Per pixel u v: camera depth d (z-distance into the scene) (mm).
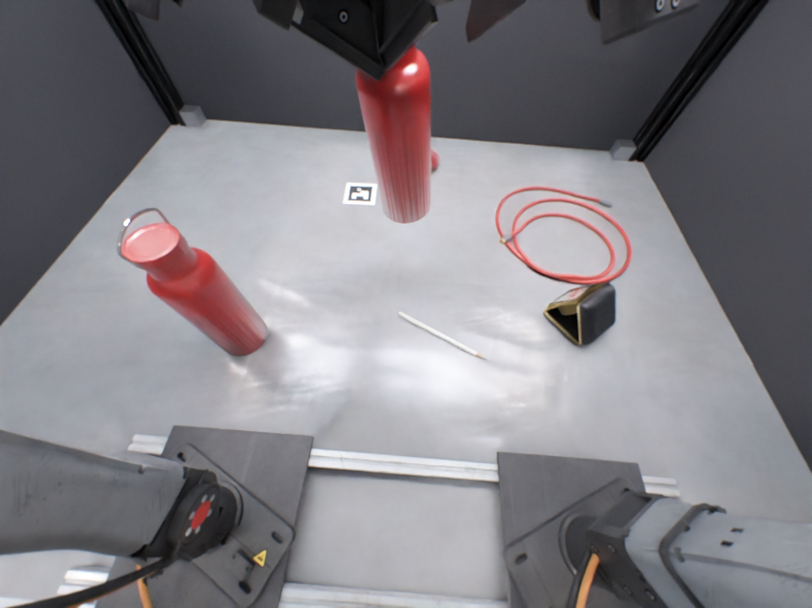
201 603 313
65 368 457
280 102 758
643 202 705
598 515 357
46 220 537
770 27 517
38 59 508
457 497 392
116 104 643
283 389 454
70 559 346
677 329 533
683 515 218
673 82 661
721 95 593
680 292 575
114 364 463
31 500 144
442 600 327
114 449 405
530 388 469
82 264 555
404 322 519
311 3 207
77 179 581
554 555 336
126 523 198
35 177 516
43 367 456
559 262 602
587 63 646
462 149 785
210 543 283
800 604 137
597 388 473
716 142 595
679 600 200
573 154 793
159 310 513
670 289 578
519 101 718
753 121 532
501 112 742
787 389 456
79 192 586
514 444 427
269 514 345
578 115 735
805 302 443
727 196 566
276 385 456
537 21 594
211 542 304
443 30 616
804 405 435
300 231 617
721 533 187
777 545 158
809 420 428
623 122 741
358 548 361
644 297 566
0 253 480
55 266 550
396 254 596
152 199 648
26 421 418
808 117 457
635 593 247
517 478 382
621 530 240
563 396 465
